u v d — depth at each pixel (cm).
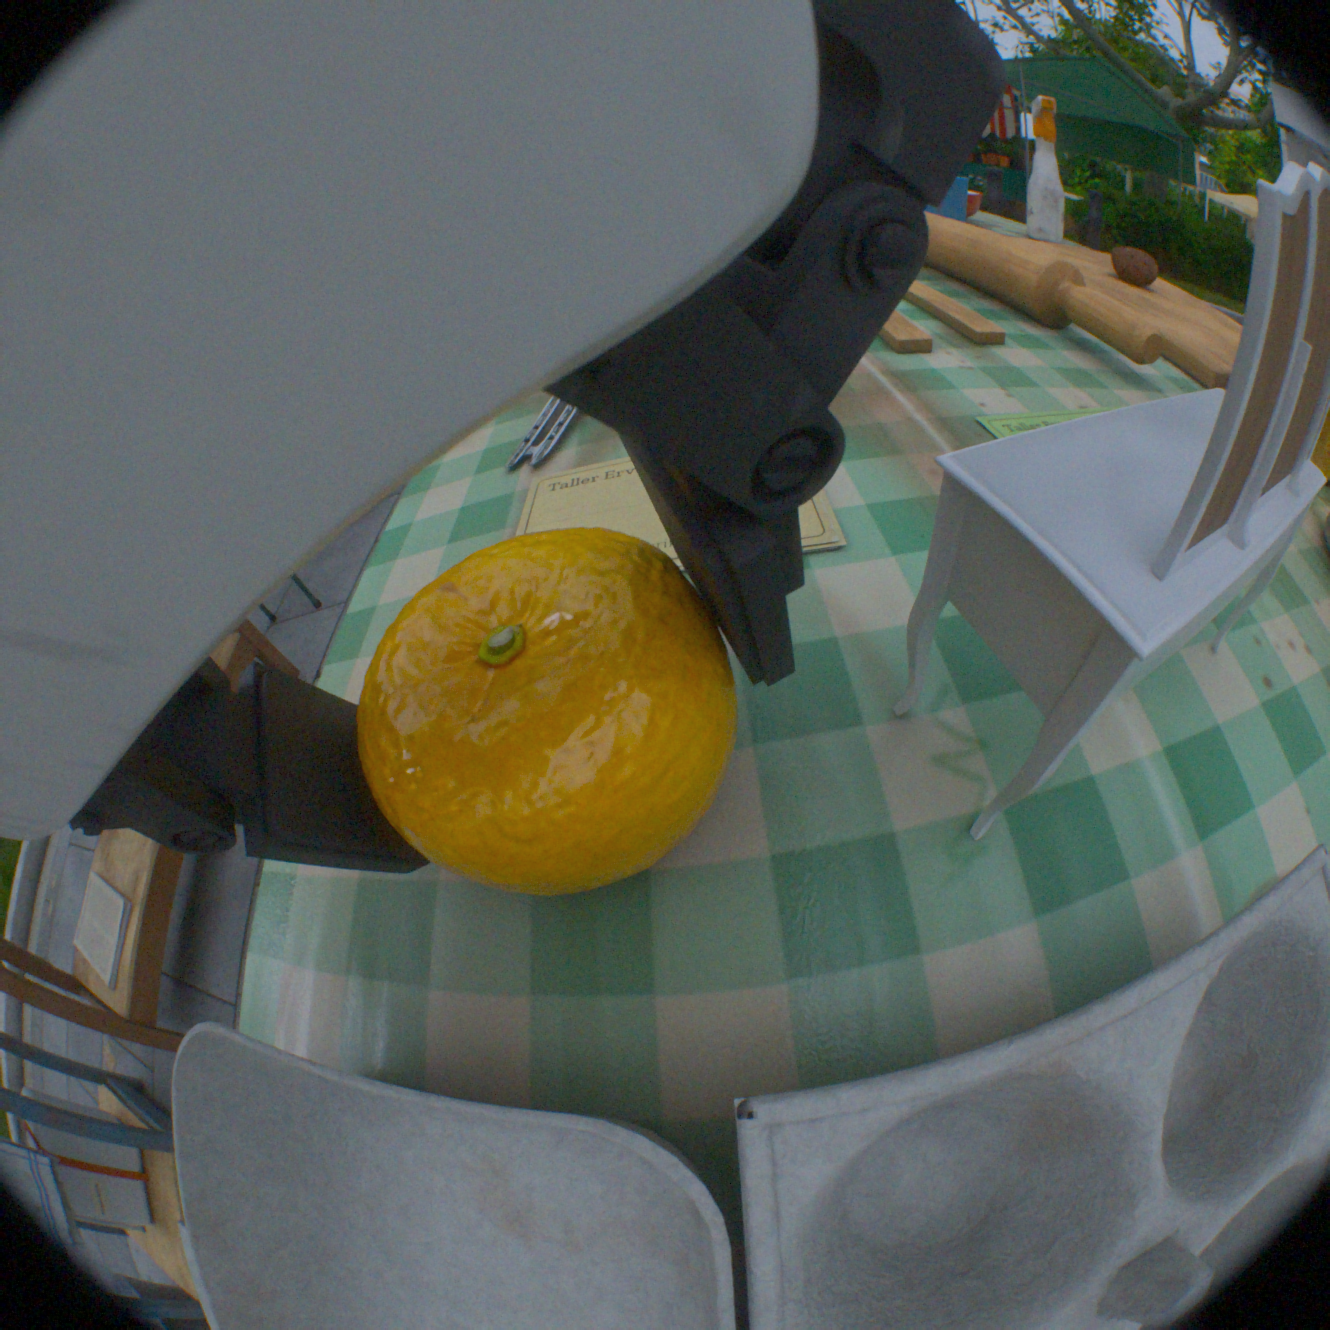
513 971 8.7
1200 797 7.1
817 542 13.7
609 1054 7.4
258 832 5.5
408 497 21.5
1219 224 173.7
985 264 23.9
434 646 7.5
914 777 9.5
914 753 9.8
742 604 5.9
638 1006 7.9
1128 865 7.0
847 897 8.4
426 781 6.1
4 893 80.1
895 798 9.4
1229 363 15.8
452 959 9.0
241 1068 5.6
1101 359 19.4
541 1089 7.1
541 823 5.9
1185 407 5.8
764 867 9.1
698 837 9.8
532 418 23.6
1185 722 8.2
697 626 7.3
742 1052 7.1
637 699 6.4
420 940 9.3
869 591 12.7
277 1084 6.2
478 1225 5.1
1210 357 16.3
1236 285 212.8
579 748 6.1
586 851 6.3
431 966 8.9
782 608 6.1
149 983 55.6
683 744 6.6
